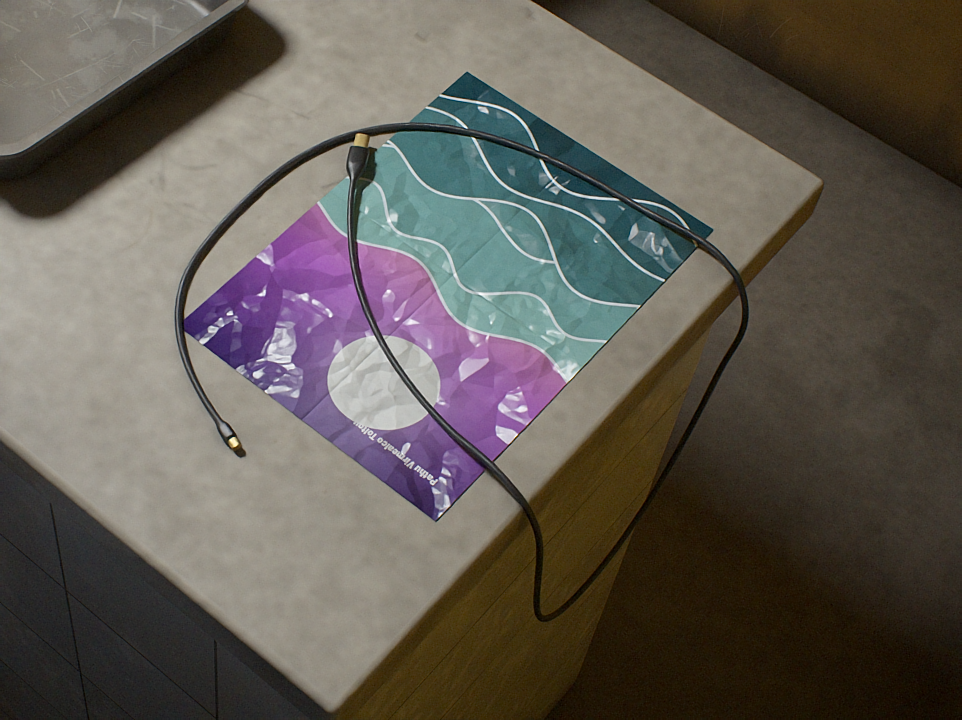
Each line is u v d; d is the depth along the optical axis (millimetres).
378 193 1212
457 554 1058
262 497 1074
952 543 2050
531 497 1083
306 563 1050
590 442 1113
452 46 1294
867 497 2081
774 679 1944
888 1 2250
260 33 1294
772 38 2423
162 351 1132
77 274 1164
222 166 1221
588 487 1356
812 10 2344
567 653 1764
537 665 1659
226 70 1272
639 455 1448
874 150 2389
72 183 1207
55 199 1199
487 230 1197
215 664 1188
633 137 1251
